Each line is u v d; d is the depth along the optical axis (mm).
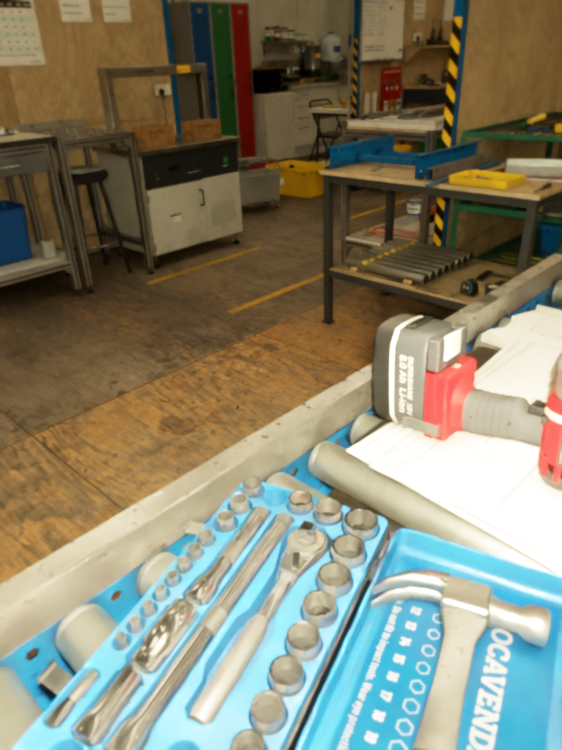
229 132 7125
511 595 512
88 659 483
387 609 502
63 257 3420
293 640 450
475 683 442
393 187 2463
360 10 5238
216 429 2193
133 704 404
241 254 4158
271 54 7791
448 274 2730
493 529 557
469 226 3220
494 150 3160
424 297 2558
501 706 426
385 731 412
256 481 604
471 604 471
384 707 427
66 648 501
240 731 375
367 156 2750
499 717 419
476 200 2233
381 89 5771
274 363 2651
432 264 2704
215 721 392
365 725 416
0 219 3216
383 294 3350
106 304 3386
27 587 493
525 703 427
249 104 7215
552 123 3083
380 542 538
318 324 3020
